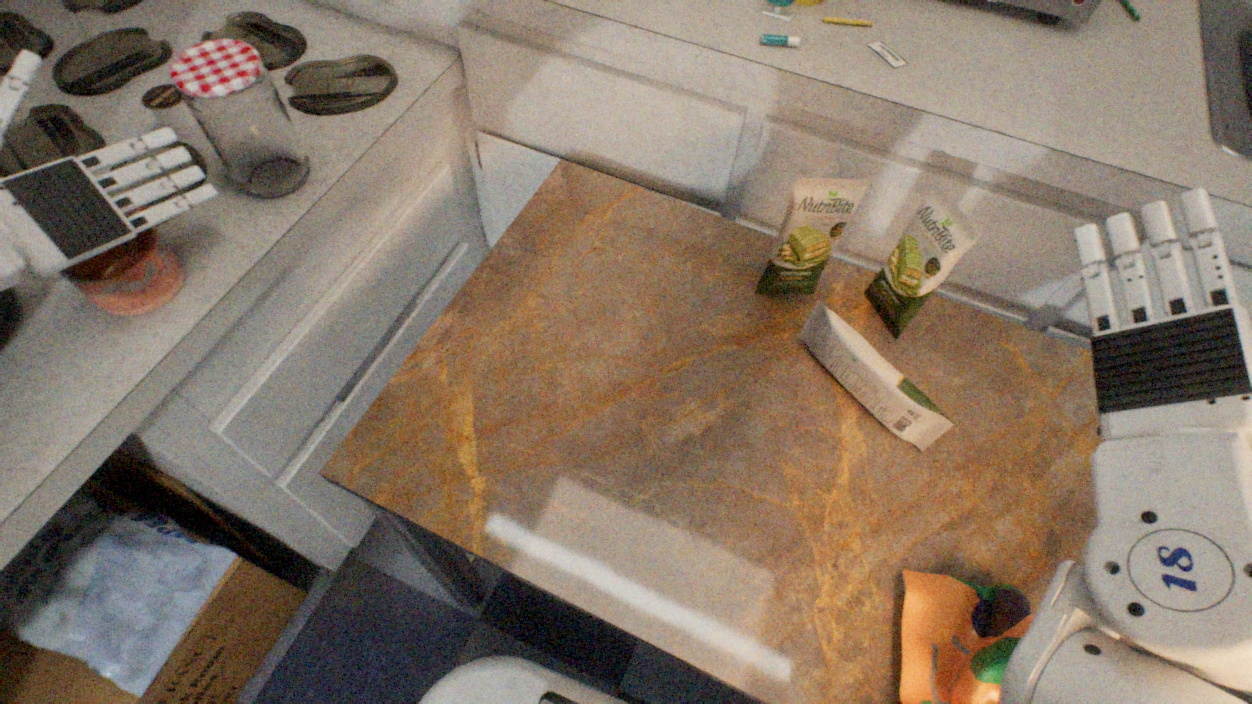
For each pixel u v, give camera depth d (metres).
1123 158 0.654
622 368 0.733
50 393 0.604
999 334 0.781
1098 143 0.665
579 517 0.640
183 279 0.676
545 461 0.670
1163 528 0.322
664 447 0.684
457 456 0.669
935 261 0.657
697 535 0.635
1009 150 0.678
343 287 0.876
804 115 0.776
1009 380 0.747
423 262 1.046
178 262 0.668
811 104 0.729
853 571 0.623
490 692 0.850
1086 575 0.339
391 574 1.288
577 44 0.828
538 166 1.014
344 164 0.781
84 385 0.610
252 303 0.713
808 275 0.754
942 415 0.633
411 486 0.650
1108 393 0.405
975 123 0.674
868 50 0.736
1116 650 0.340
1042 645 0.353
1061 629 0.354
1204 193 0.409
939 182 0.753
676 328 0.766
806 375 0.739
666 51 0.751
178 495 1.040
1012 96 0.701
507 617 1.255
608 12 0.754
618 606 0.597
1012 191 0.740
